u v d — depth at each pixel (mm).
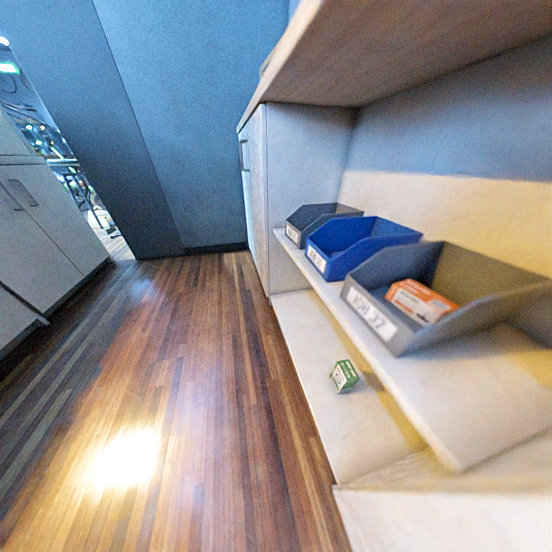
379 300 348
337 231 488
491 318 254
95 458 501
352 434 479
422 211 410
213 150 1159
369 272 335
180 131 1064
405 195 443
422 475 204
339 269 387
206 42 887
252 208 973
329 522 412
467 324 240
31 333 862
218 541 392
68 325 904
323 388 575
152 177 1167
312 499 440
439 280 357
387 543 227
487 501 113
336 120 551
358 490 285
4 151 843
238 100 1044
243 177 1162
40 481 465
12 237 803
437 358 250
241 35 901
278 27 914
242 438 536
